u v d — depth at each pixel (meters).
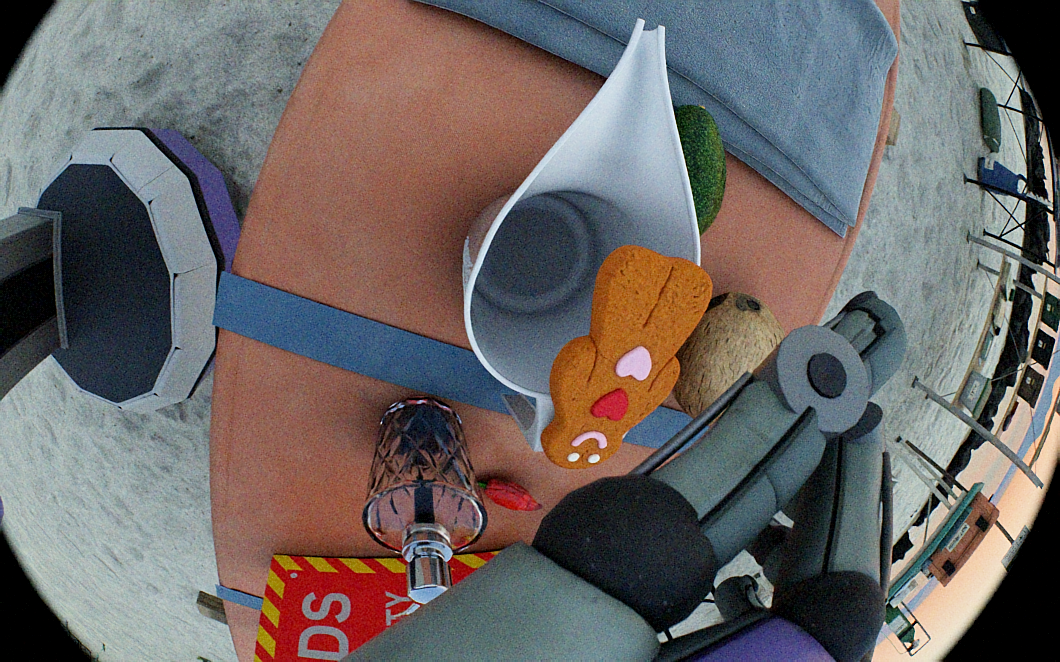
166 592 1.092
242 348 0.313
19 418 0.695
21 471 0.743
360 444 0.371
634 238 0.265
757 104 0.303
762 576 1.758
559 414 0.226
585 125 0.181
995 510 0.662
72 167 0.403
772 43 0.286
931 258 1.198
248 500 0.367
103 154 0.424
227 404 0.325
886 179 1.009
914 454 1.458
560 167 0.201
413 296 0.332
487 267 0.330
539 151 0.313
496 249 0.326
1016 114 1.181
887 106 0.342
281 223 0.288
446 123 0.292
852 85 0.311
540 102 0.299
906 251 1.137
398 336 0.339
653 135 0.187
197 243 0.560
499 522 0.438
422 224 0.314
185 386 0.635
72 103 0.503
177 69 0.588
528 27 0.260
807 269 0.395
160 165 0.500
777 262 0.385
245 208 0.740
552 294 0.348
